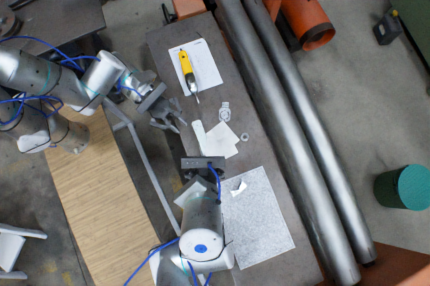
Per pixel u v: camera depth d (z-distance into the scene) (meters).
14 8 1.159
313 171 0.946
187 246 0.574
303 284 0.958
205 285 0.611
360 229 1.002
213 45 1.162
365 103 2.055
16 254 1.636
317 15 1.624
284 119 0.986
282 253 0.983
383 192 1.770
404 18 2.011
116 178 1.203
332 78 2.098
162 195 1.770
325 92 2.072
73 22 1.156
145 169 1.943
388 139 1.994
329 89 2.078
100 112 1.268
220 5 1.120
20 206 1.875
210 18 1.192
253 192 1.028
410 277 0.774
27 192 1.899
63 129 1.038
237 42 1.085
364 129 2.010
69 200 1.179
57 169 1.209
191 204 0.648
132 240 1.146
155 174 1.936
